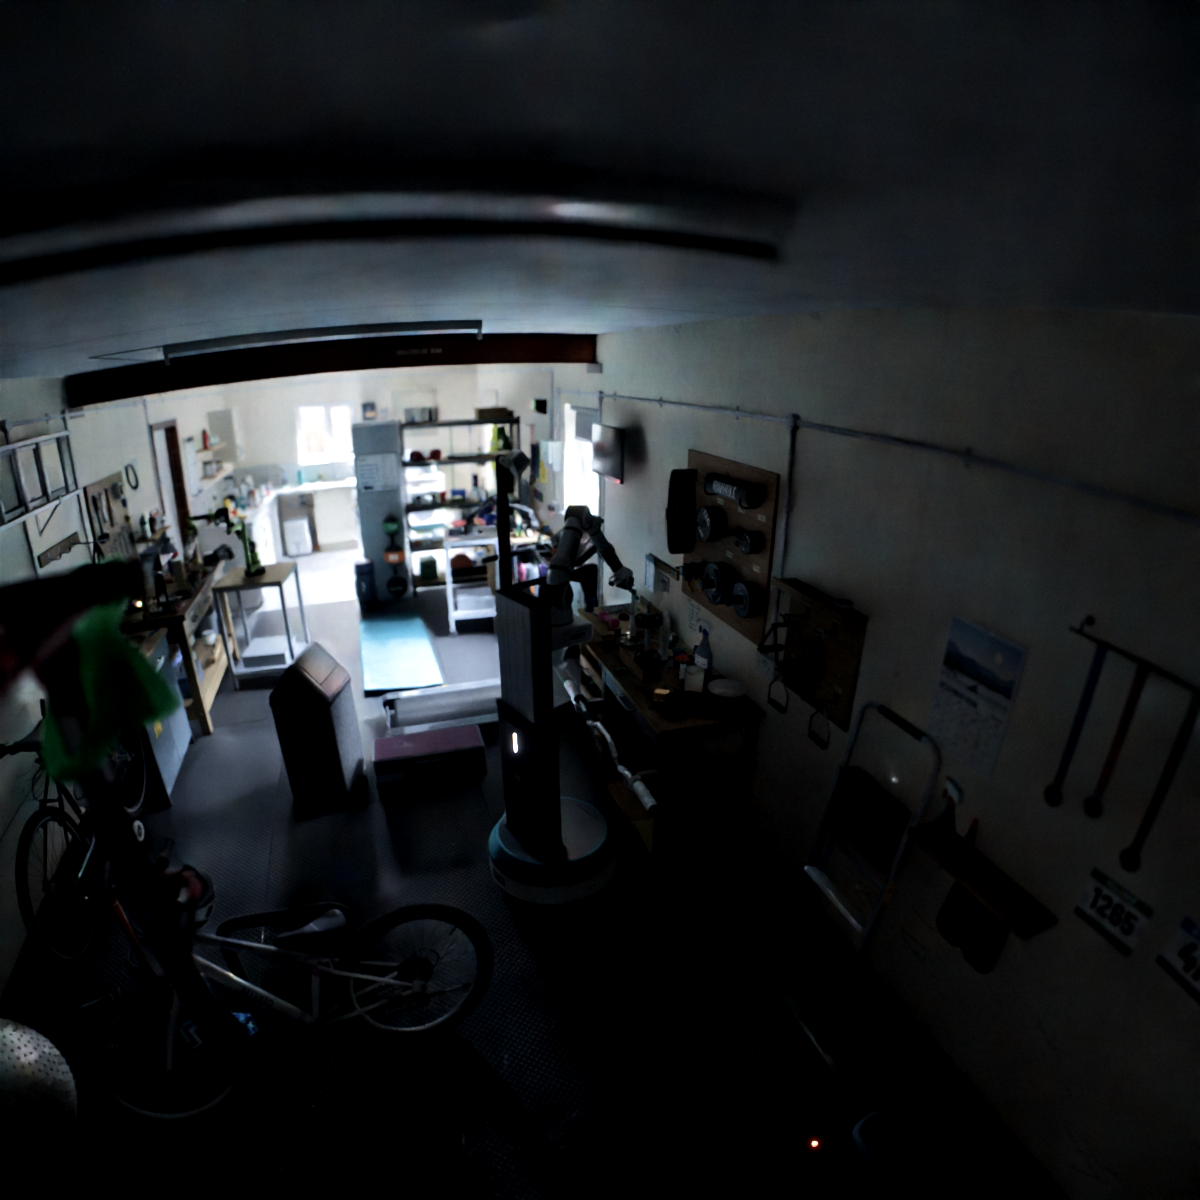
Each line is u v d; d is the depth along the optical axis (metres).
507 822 3.172
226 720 4.533
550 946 2.851
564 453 5.424
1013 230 0.782
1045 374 1.436
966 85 0.389
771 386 2.580
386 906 3.015
